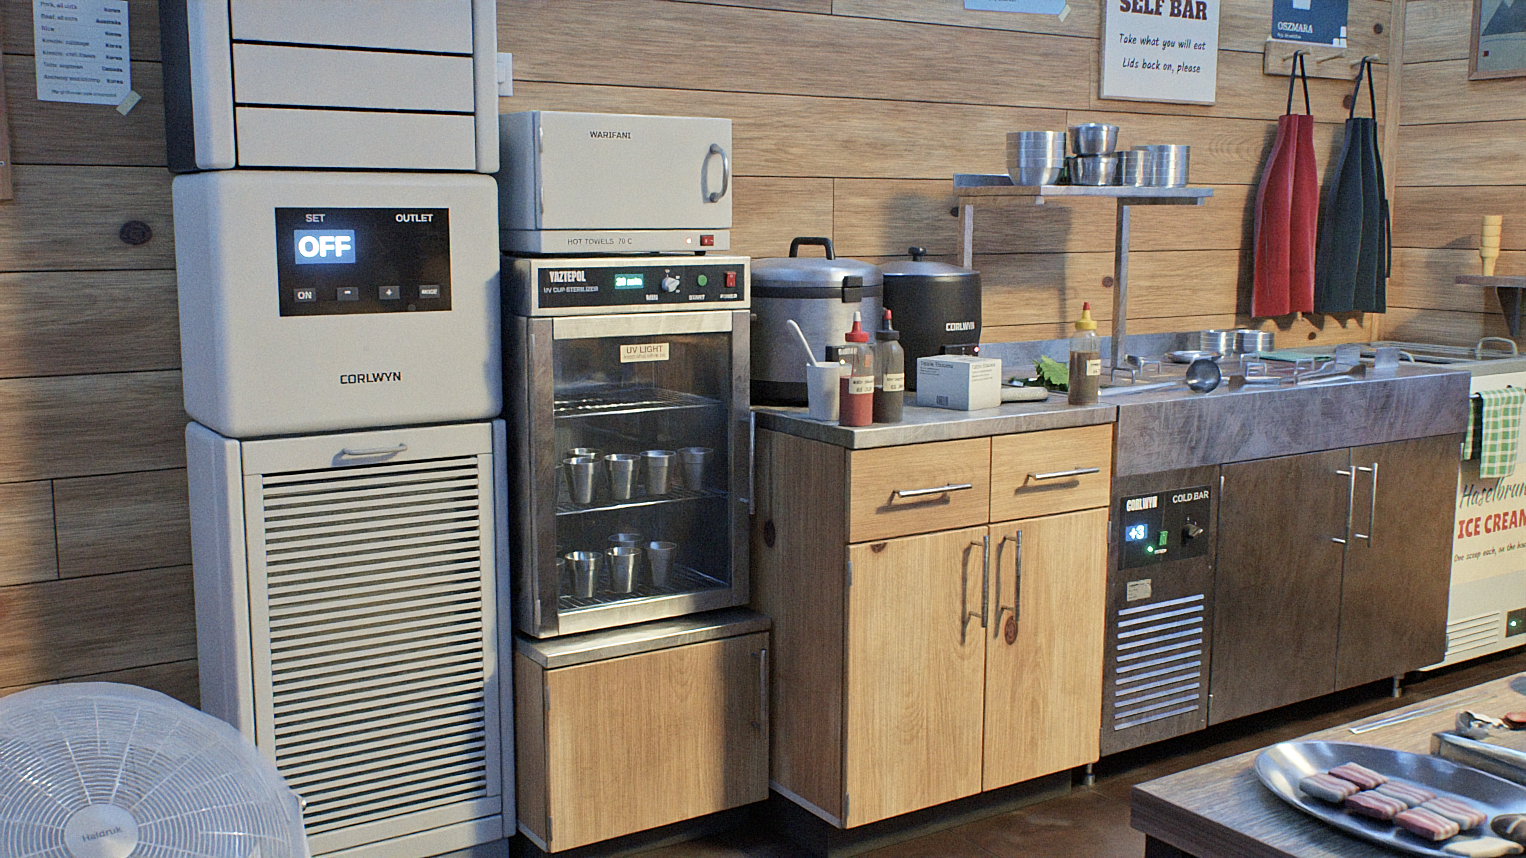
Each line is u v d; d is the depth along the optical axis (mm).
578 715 2709
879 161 3467
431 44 2540
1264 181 4126
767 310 2933
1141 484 3090
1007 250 3716
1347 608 3531
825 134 3375
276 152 2424
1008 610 2902
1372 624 3594
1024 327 3781
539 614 2698
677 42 3141
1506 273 4209
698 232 2807
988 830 3004
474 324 2645
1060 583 2996
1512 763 1392
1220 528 3244
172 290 2658
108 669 2683
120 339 2622
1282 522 3357
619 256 2799
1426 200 4396
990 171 3653
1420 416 3570
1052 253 3805
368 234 2520
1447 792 1338
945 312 3149
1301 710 3731
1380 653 3628
